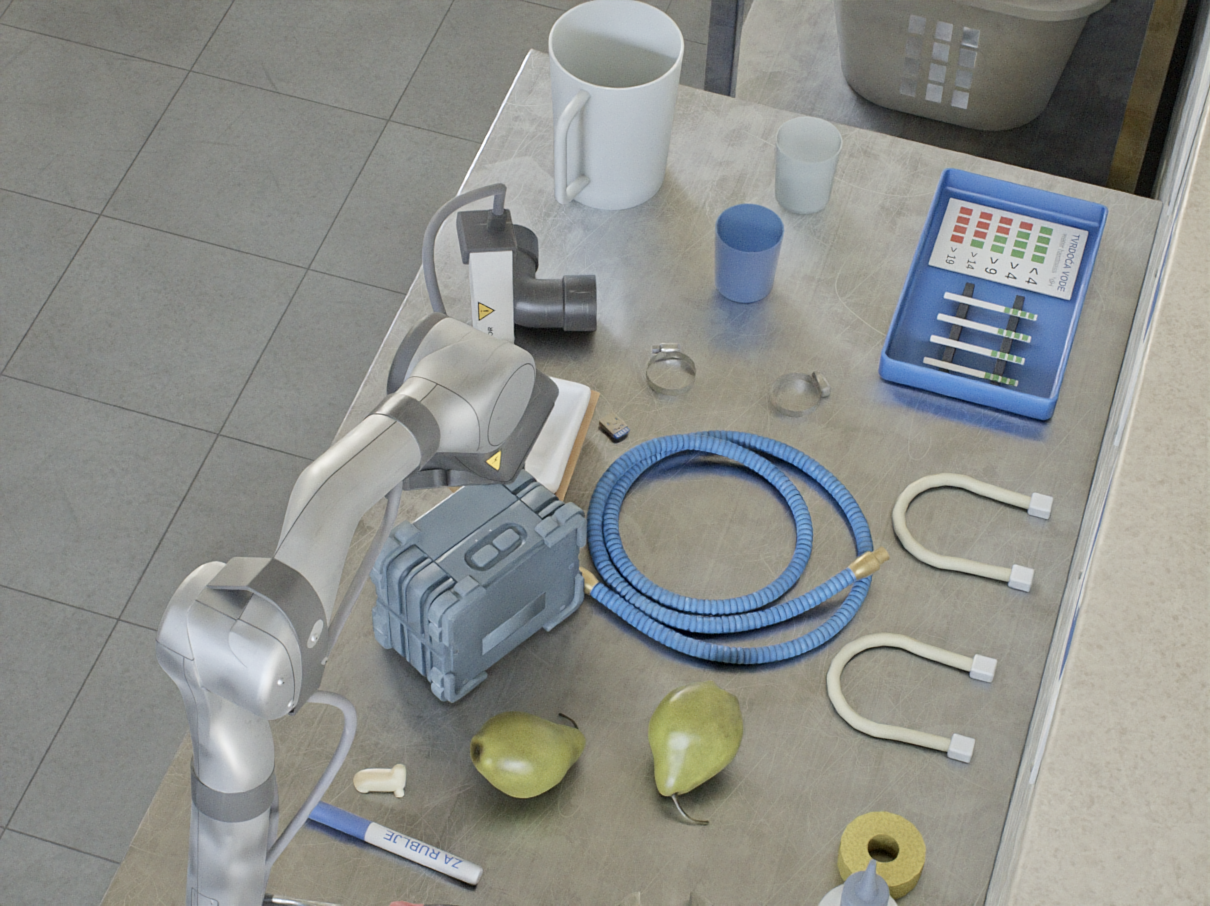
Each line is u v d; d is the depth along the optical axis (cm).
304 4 372.1
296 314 334.3
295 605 135.4
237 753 142.1
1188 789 107.0
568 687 194.7
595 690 194.6
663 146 223.3
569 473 202.9
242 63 363.8
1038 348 217.4
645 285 220.9
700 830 187.2
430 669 191.5
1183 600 113.1
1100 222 226.2
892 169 230.8
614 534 202.2
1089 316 220.3
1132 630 112.0
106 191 347.2
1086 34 343.7
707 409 212.4
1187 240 127.0
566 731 187.9
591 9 221.1
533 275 216.8
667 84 216.2
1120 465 117.9
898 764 191.3
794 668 196.5
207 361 328.8
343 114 358.0
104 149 352.2
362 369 328.8
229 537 311.3
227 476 317.2
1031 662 197.5
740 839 186.9
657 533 204.2
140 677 298.2
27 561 308.1
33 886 280.6
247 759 142.6
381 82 362.3
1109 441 186.3
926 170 230.8
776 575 202.0
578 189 222.0
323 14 370.8
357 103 359.5
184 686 138.9
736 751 187.8
